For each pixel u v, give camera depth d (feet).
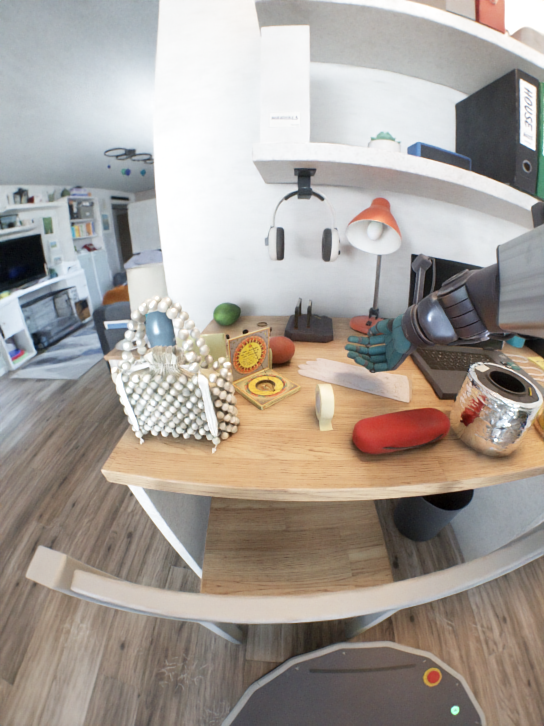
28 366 6.892
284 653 1.771
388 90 1.435
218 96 1.542
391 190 1.989
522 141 0.932
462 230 2.165
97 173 8.273
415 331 1.039
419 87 1.357
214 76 1.403
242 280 2.611
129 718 0.926
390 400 1.444
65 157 5.356
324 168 1.489
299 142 1.251
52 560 0.317
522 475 0.951
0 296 5.920
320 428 1.249
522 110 0.784
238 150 1.881
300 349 2.016
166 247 2.403
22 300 7.683
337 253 1.841
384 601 0.342
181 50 1.171
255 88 1.507
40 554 0.318
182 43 1.118
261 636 1.927
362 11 0.624
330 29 0.849
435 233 2.224
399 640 1.780
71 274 9.326
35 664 1.024
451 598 2.068
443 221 2.143
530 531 0.433
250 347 1.510
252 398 1.416
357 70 1.339
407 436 1.034
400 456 1.080
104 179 9.510
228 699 1.307
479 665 1.285
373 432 1.045
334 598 0.354
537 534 0.379
